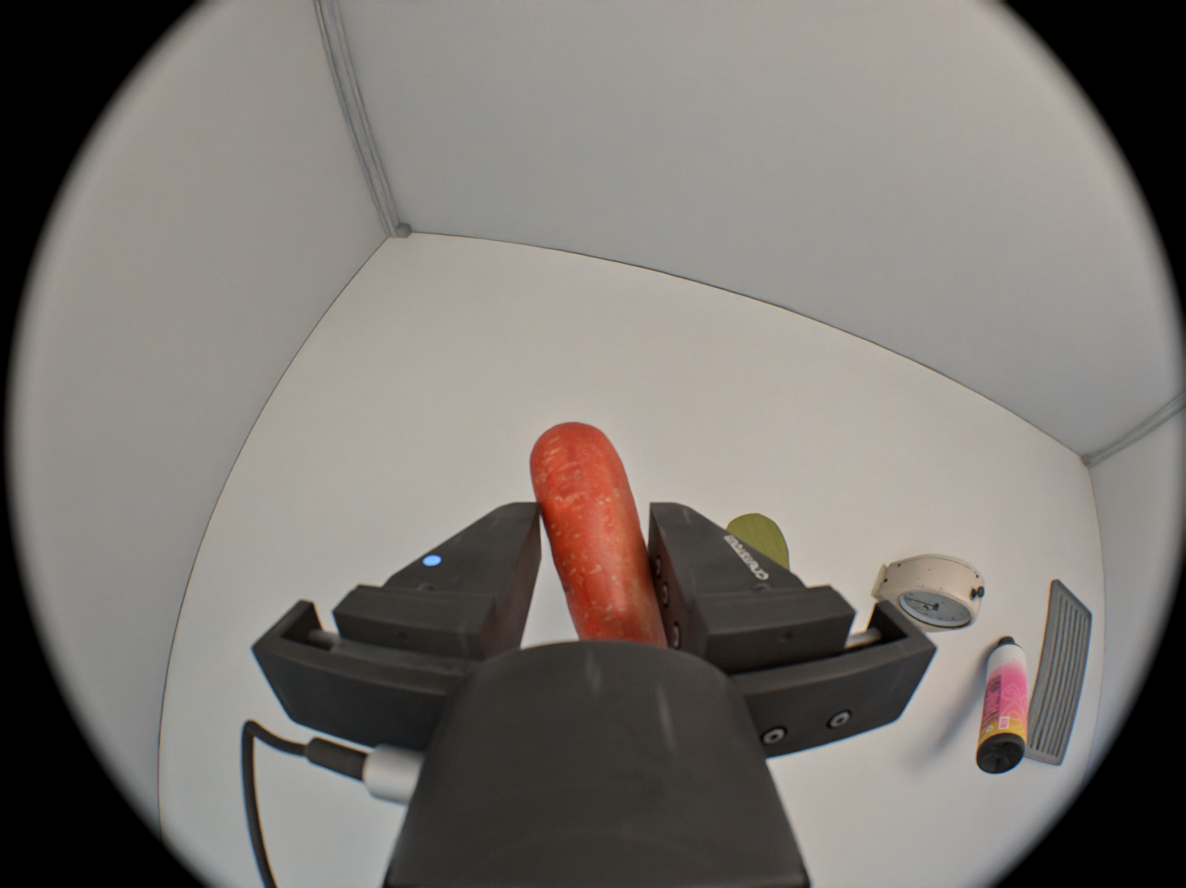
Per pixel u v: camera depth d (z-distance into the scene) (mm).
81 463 136
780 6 171
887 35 152
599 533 131
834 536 350
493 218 473
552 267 486
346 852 182
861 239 350
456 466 361
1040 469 405
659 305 465
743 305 477
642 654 50
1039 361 345
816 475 378
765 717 58
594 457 146
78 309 110
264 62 174
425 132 360
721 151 322
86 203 81
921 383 450
